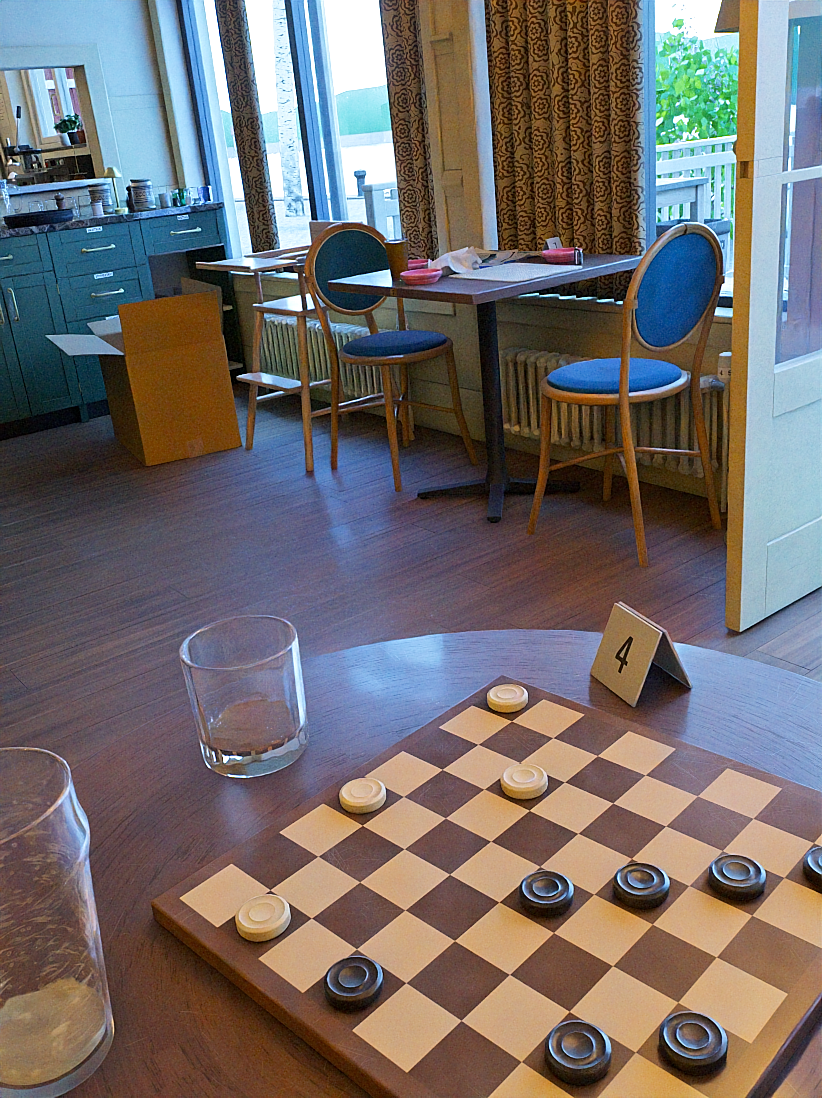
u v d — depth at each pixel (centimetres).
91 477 405.5
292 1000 51.0
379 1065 47.0
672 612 250.5
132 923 59.3
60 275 466.9
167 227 492.6
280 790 70.1
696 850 58.5
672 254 254.0
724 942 51.9
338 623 262.3
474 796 65.1
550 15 318.9
